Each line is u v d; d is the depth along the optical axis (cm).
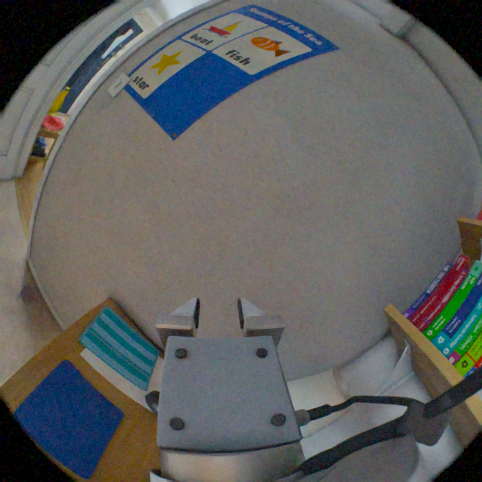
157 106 31.5
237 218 38.6
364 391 34.8
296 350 46.8
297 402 29.0
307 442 30.1
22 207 49.0
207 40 24.1
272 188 36.7
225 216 38.6
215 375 7.5
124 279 44.2
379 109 28.5
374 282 40.6
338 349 46.4
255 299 43.1
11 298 28.6
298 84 29.1
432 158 29.7
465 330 12.9
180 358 8.1
